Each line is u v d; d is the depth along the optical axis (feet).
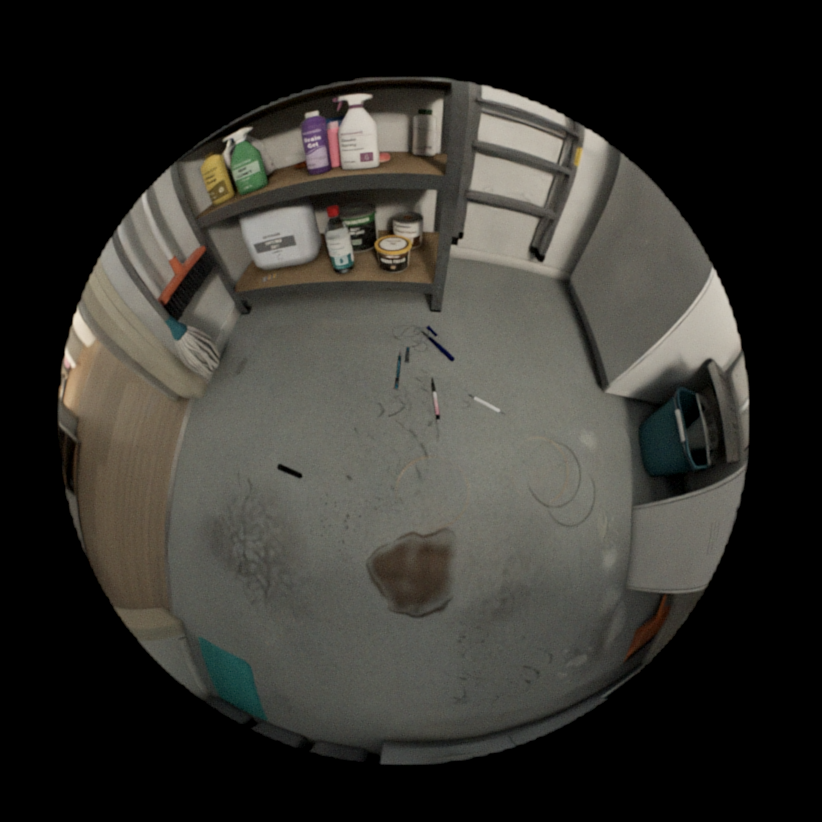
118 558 1.574
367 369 2.563
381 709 1.325
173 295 1.554
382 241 2.301
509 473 2.201
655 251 1.106
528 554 1.936
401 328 2.747
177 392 2.321
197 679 0.977
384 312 2.834
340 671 1.522
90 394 2.609
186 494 2.074
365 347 2.658
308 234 2.252
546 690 1.280
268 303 2.958
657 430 1.931
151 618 1.057
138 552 1.719
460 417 2.387
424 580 1.885
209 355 2.103
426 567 1.926
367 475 2.202
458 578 1.887
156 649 0.665
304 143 1.061
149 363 1.654
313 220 2.218
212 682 1.125
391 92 0.824
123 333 1.141
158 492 2.050
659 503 1.580
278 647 1.575
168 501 2.019
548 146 1.238
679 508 1.268
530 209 2.034
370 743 0.998
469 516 2.076
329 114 1.118
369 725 1.194
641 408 2.438
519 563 1.911
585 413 2.407
